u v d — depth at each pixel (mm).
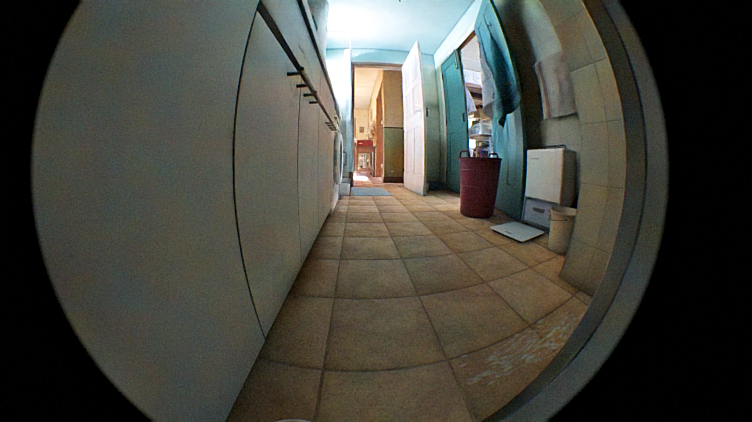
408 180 2813
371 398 172
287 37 345
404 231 1093
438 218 1317
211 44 137
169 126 108
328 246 893
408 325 373
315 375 226
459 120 2338
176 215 117
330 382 211
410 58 2436
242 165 235
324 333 355
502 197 1334
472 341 268
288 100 405
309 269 670
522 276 451
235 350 145
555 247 513
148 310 60
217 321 136
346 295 520
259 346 203
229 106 194
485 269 572
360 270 675
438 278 578
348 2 1781
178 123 118
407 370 232
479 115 5525
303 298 492
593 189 267
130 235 66
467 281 524
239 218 223
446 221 1233
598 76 183
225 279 173
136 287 58
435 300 460
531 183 901
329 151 1150
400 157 3718
